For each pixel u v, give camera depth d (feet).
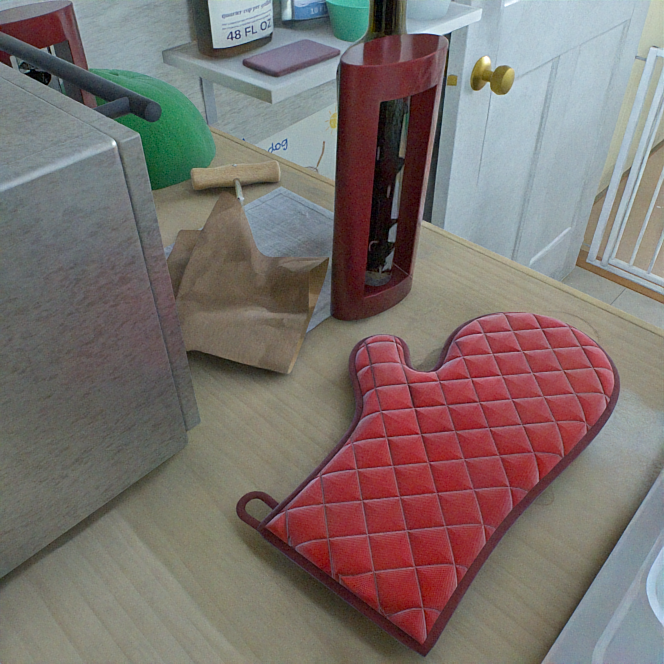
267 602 1.238
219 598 1.245
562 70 4.847
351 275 1.716
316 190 2.400
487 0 3.686
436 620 1.150
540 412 1.467
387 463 1.369
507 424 1.443
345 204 1.567
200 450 1.513
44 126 1.004
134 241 1.080
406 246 1.813
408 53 1.388
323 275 1.988
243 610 1.227
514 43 4.135
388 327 1.826
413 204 1.713
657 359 1.717
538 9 4.164
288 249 2.108
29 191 0.905
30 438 1.112
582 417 1.464
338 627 1.200
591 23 4.852
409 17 3.231
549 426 1.437
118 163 0.990
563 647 1.141
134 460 1.341
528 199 5.514
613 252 7.368
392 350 1.632
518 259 5.977
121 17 2.716
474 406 1.484
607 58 5.419
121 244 1.064
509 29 4.010
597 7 4.804
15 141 0.967
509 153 4.839
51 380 1.088
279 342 1.694
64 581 1.272
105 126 1.028
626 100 7.909
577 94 5.288
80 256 1.017
